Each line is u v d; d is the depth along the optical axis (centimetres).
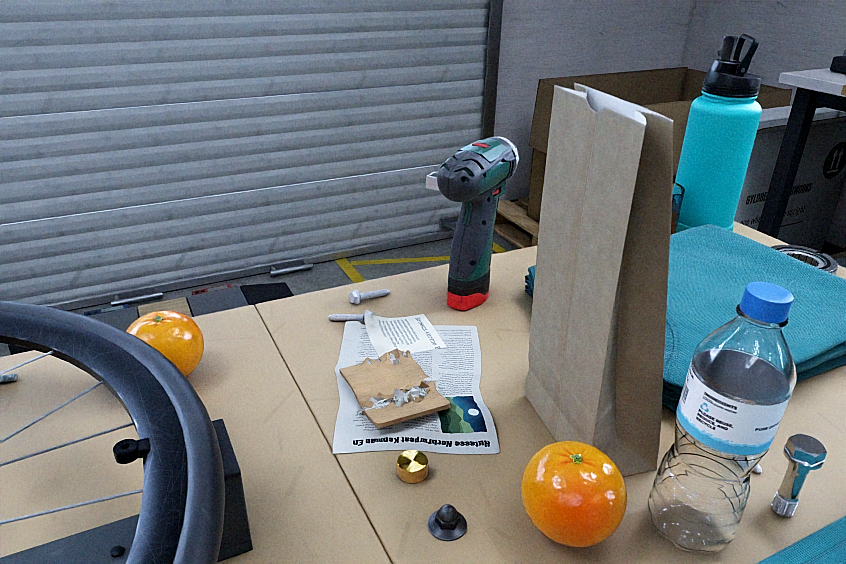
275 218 264.3
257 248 266.1
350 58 251.3
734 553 46.5
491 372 65.4
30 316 54.9
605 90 289.5
